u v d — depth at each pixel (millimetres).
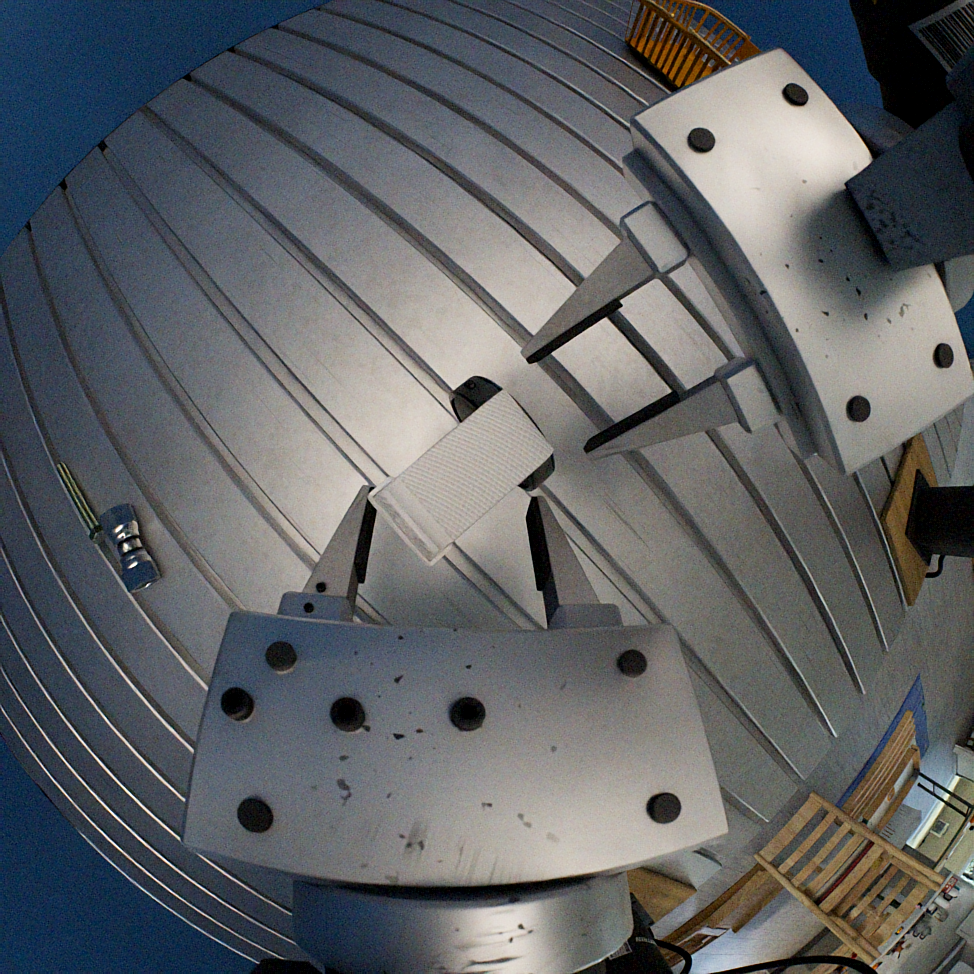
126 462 191
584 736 64
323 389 205
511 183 223
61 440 175
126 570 165
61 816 147
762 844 1139
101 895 113
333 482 206
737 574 240
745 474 246
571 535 236
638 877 219
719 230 67
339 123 206
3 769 118
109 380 183
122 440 185
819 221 55
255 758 51
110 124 160
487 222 220
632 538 229
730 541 239
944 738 1527
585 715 67
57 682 166
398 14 213
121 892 136
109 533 164
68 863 111
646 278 93
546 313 224
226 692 56
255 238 199
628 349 231
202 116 188
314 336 205
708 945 1067
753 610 251
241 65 191
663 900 224
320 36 202
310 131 203
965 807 1523
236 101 194
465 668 72
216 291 206
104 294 180
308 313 204
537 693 70
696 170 62
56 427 174
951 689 1480
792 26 182
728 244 68
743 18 222
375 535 208
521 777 57
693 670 235
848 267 56
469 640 76
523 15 232
